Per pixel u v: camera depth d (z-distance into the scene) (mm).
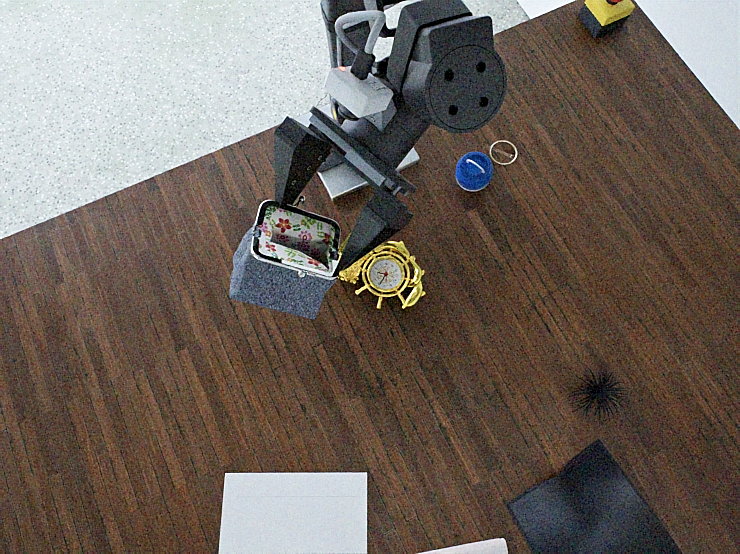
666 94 973
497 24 2146
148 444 773
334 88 330
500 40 1006
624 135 945
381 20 308
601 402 765
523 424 788
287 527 739
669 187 914
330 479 759
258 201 896
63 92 2019
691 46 1516
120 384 799
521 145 936
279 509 746
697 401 802
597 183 914
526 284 856
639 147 938
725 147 940
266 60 2078
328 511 746
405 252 834
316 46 2102
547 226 888
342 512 746
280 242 487
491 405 796
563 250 875
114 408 788
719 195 910
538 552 734
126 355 812
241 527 738
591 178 917
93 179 1907
